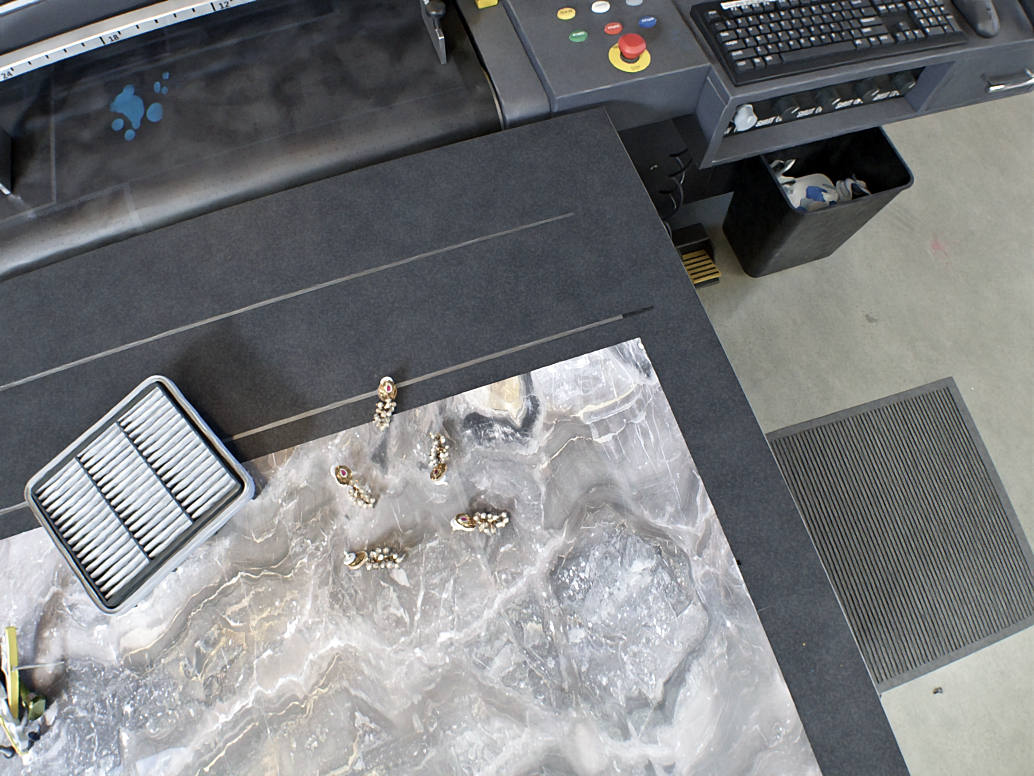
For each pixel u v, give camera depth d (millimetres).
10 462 709
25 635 645
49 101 891
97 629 650
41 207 827
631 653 658
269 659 647
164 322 773
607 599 676
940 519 1625
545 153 866
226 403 740
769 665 656
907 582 1571
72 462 667
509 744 627
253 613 662
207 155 857
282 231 818
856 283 1862
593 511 707
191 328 771
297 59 918
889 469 1668
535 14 935
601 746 627
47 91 898
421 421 737
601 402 749
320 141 873
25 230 818
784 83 910
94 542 636
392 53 924
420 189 843
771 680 651
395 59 920
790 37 914
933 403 1737
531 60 928
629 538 698
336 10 954
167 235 814
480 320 781
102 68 913
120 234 845
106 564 629
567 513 705
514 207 836
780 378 1756
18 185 840
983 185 2005
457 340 772
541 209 836
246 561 680
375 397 746
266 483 709
